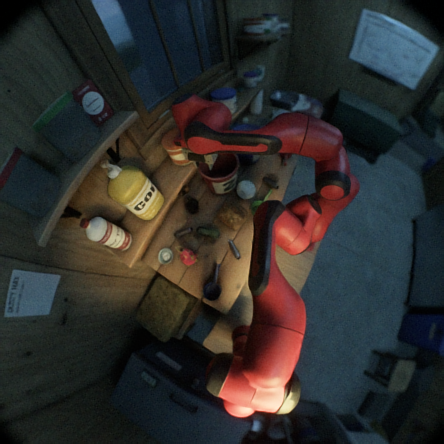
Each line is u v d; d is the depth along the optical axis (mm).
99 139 307
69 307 517
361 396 940
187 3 282
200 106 354
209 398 677
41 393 321
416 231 1361
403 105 1091
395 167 1831
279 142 321
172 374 762
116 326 913
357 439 417
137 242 619
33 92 156
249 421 565
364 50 857
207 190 1008
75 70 213
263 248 315
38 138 233
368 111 1308
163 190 686
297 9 808
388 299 1285
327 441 766
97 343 756
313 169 1988
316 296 1481
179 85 573
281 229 366
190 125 334
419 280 1087
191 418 587
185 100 335
